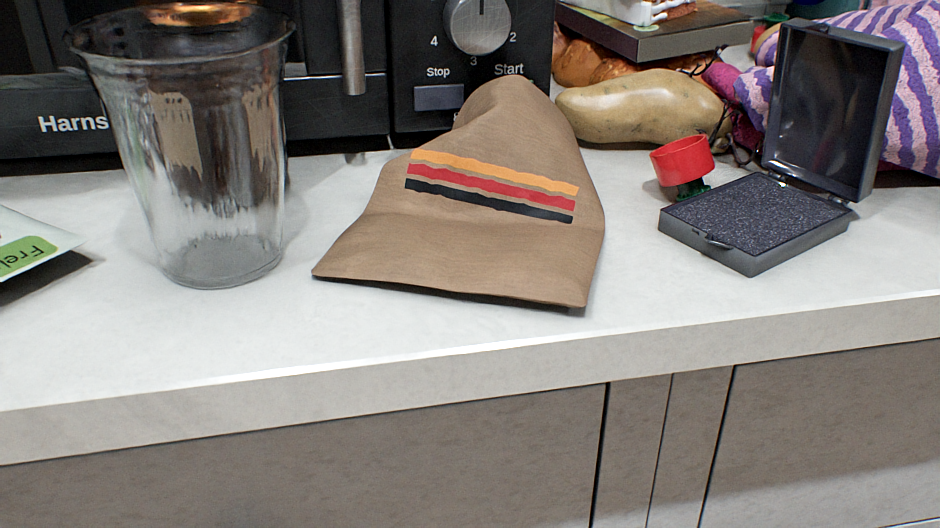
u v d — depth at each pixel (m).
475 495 0.456
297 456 0.412
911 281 0.399
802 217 0.434
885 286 0.395
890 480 0.537
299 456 0.412
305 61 0.489
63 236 0.395
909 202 0.478
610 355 0.366
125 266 0.401
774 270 0.407
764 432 0.484
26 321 0.359
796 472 0.511
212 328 0.356
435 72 0.508
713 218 0.432
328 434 0.409
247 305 0.372
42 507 0.392
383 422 0.413
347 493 0.433
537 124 0.463
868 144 0.419
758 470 0.501
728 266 0.408
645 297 0.383
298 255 0.413
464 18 0.475
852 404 0.488
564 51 0.659
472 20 0.477
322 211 0.457
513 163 0.448
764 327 0.378
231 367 0.332
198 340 0.348
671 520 0.508
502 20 0.481
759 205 0.446
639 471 0.477
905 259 0.418
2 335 0.349
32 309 0.367
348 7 0.437
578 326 0.361
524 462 0.451
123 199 0.467
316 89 0.497
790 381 0.466
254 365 0.333
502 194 0.447
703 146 0.452
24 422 0.315
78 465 0.384
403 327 0.359
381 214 0.445
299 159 0.521
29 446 0.321
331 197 0.473
